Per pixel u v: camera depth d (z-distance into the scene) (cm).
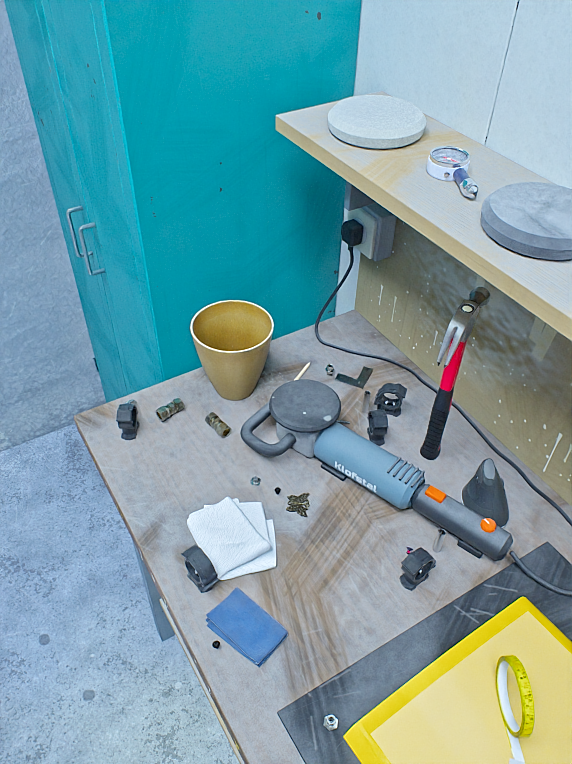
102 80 101.8
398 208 86.7
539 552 101.5
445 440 118.7
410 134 95.8
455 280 113.5
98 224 140.3
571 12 79.4
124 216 119.4
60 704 168.4
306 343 137.7
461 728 80.3
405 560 94.5
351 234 122.3
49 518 209.1
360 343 137.9
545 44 83.9
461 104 99.7
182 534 103.7
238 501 108.0
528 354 104.6
